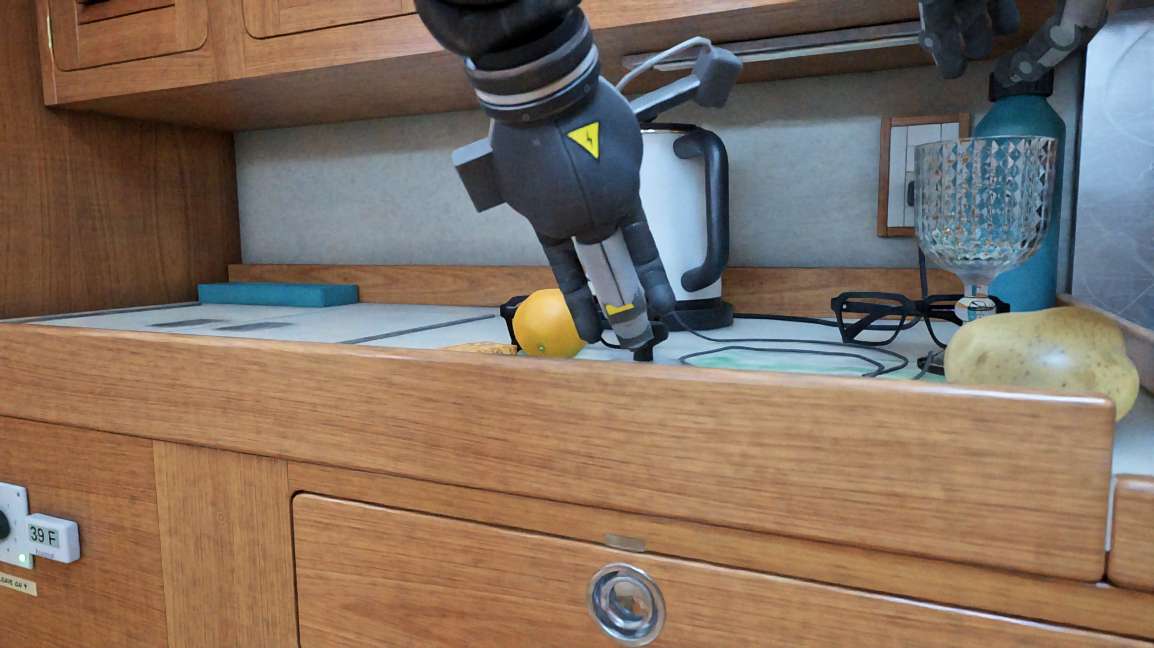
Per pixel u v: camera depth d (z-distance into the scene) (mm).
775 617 374
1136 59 762
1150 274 777
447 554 457
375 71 858
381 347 463
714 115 974
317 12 829
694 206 807
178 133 1238
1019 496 319
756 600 377
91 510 605
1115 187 781
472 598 452
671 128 793
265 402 503
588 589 416
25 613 663
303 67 845
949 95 859
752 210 967
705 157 744
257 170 1322
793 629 371
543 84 325
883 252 906
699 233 810
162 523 569
